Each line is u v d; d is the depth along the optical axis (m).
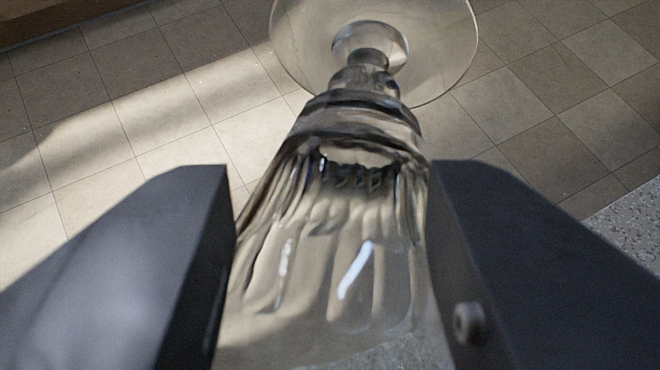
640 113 1.601
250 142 1.512
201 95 1.599
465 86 1.642
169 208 0.091
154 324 0.066
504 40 1.753
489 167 0.103
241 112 1.568
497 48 1.733
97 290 0.072
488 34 1.767
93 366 0.060
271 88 1.620
